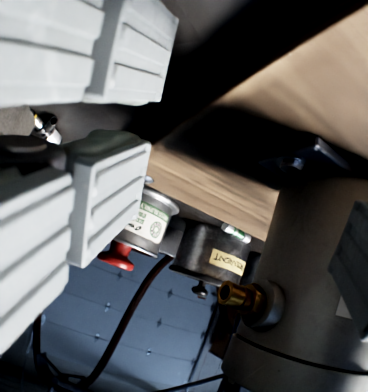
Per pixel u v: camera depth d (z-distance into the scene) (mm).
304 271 131
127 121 238
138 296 873
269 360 122
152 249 413
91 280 5263
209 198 288
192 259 470
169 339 5769
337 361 111
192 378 5830
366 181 134
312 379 110
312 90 109
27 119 190
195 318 6049
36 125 281
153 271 911
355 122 115
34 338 840
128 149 58
